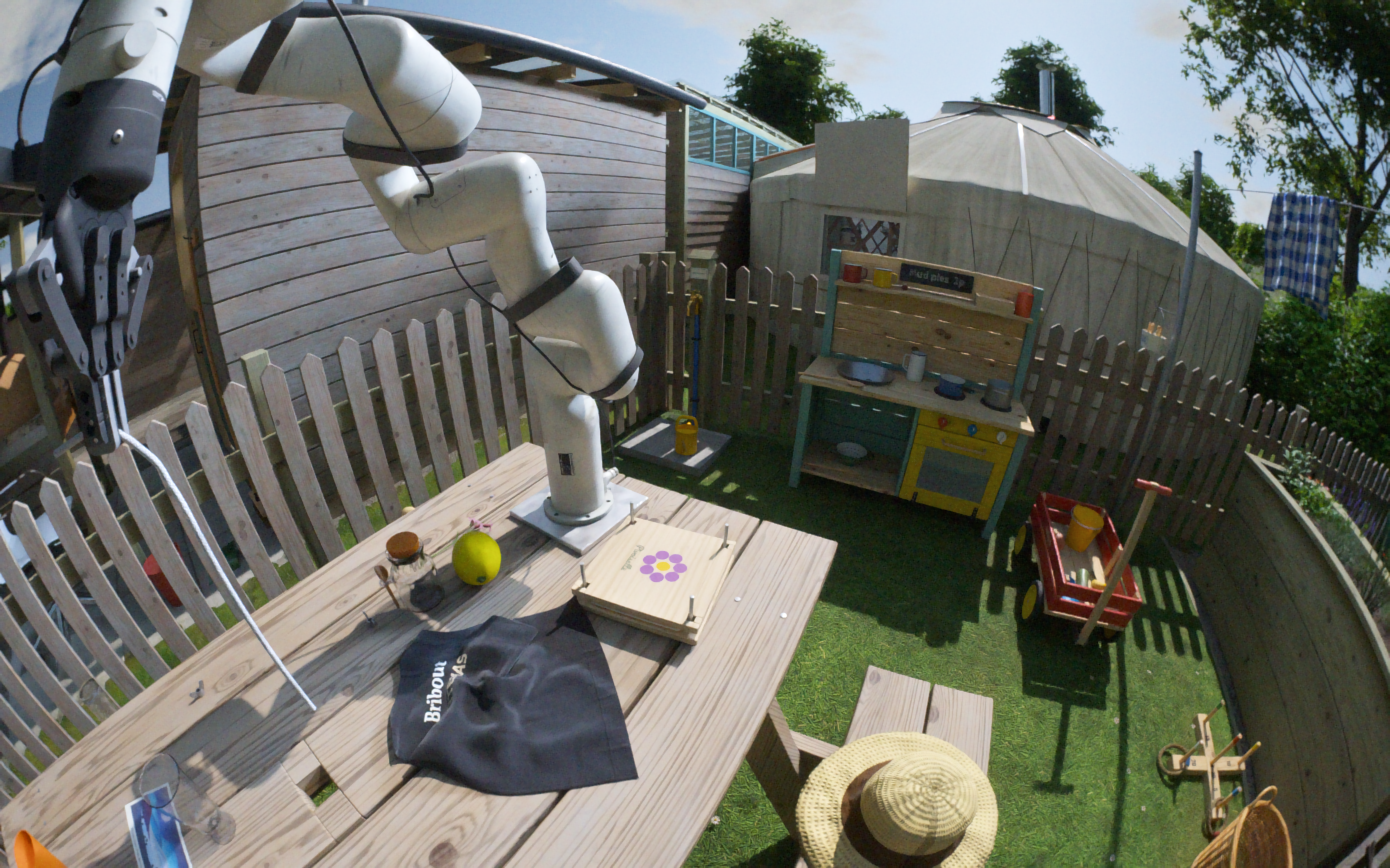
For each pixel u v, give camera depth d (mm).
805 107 20484
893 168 2789
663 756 427
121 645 877
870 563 1701
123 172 82
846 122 2951
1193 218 986
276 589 1021
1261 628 673
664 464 2358
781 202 4053
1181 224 1987
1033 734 937
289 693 421
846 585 1602
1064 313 2369
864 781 567
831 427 2361
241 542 913
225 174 1038
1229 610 923
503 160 413
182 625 1103
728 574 690
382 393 1282
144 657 602
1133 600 1001
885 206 2959
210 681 389
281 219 1323
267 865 213
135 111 73
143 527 638
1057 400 1730
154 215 2495
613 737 444
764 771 720
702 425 2672
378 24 224
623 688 507
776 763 690
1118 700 930
